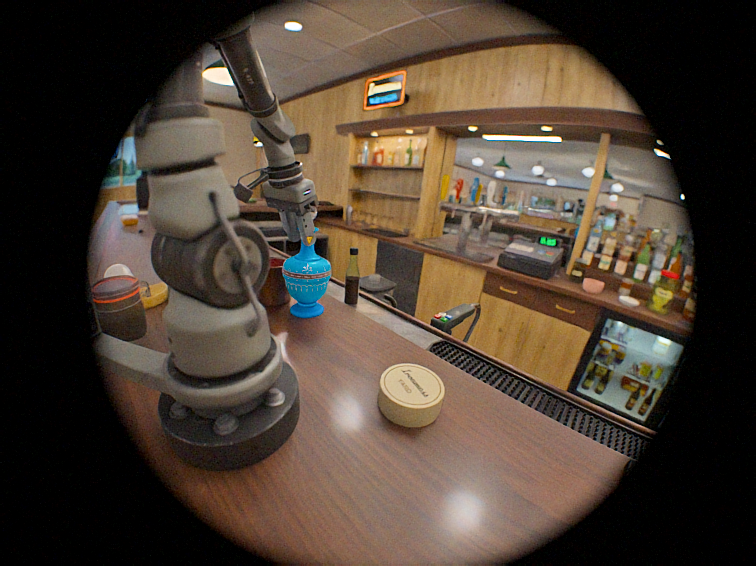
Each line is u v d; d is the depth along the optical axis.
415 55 2.688
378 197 3.453
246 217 2.975
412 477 0.281
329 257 3.449
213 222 0.209
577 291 1.627
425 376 0.400
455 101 2.528
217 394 0.240
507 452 0.321
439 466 0.297
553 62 1.861
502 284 1.961
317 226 3.516
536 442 0.337
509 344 2.006
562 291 1.669
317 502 0.242
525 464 0.304
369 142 3.390
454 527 0.230
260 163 5.270
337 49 2.676
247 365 0.265
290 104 4.573
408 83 2.849
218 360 0.242
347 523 0.226
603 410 0.422
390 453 0.308
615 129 1.544
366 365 0.466
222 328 0.235
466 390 0.431
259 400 0.296
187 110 0.174
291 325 0.564
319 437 0.317
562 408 0.430
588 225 1.902
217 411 0.263
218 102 4.894
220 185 0.216
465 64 2.370
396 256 2.612
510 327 1.980
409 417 0.344
